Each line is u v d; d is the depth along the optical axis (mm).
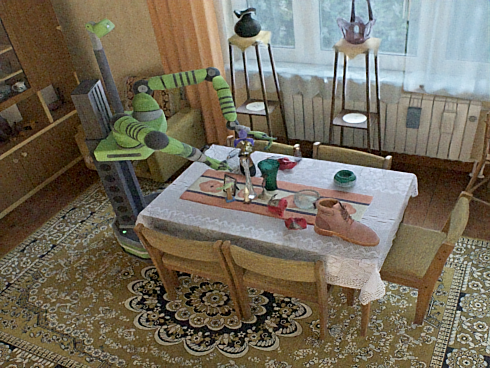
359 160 2935
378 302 2838
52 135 4171
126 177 3062
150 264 3279
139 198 3282
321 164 2874
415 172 3920
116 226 3265
